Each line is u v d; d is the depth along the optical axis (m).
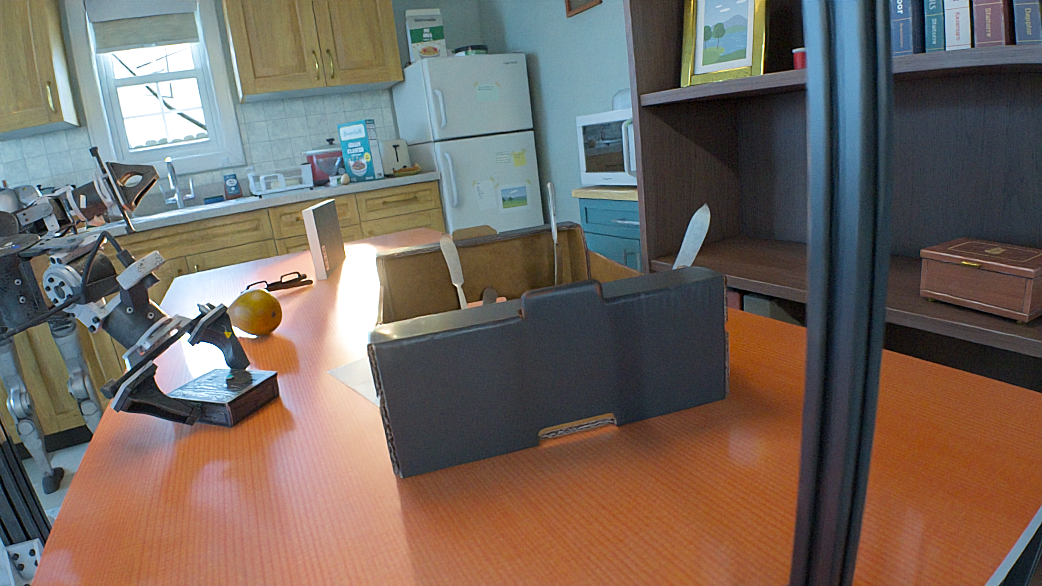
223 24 2.634
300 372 0.663
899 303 0.664
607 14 2.312
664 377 0.452
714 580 0.285
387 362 0.393
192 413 0.532
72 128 2.381
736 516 0.331
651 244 1.037
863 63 0.150
